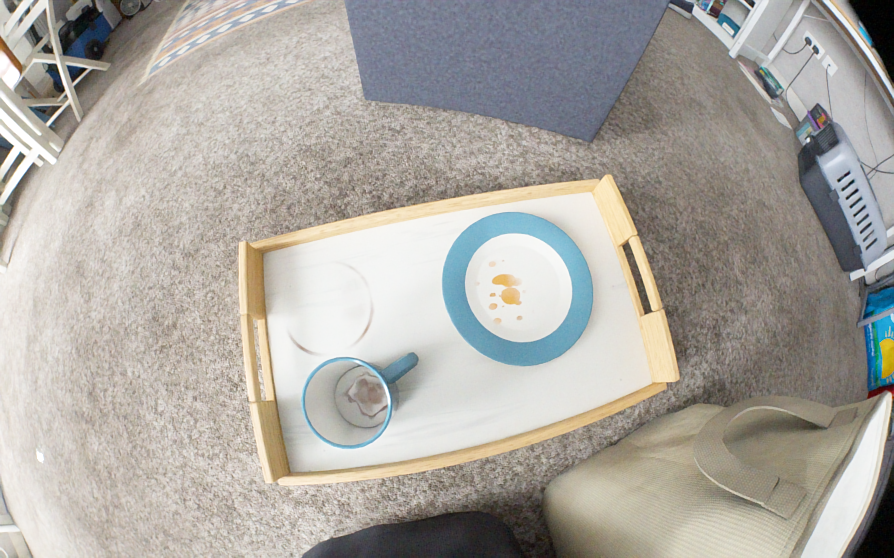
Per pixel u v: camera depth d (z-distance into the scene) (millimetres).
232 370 383
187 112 541
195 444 351
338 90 522
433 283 383
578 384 343
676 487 159
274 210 449
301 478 304
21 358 374
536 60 347
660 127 497
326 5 648
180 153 502
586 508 233
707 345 371
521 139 477
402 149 473
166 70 625
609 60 303
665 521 134
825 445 55
